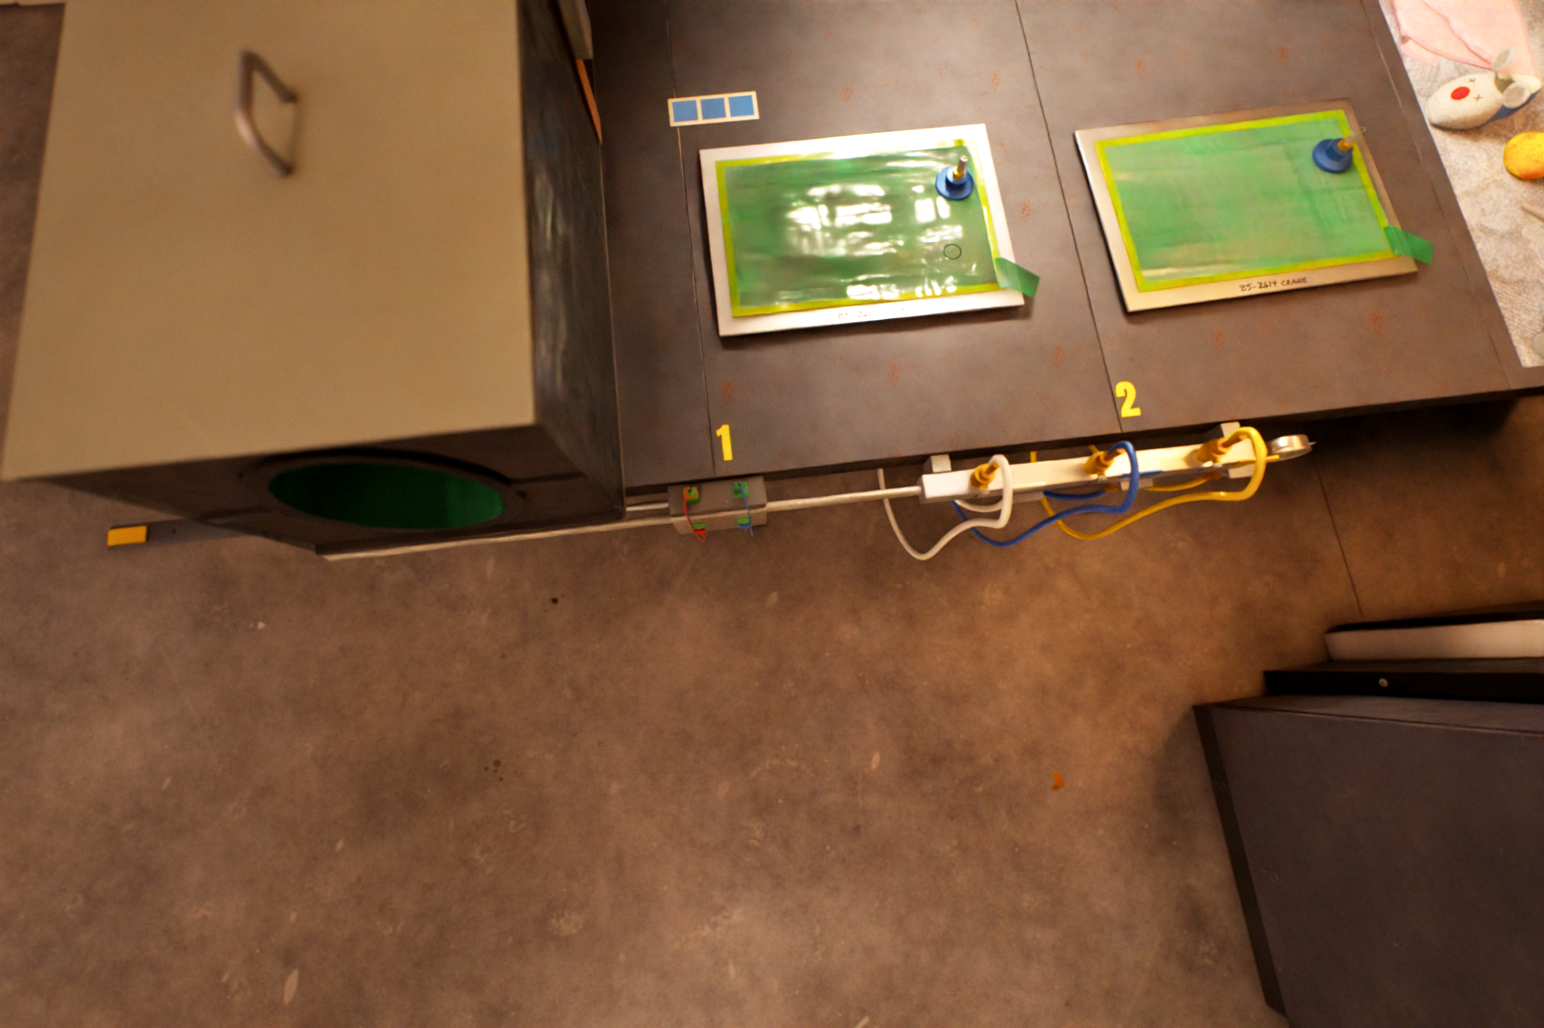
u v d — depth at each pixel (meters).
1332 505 1.624
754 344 1.002
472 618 1.538
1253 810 1.314
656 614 1.546
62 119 0.608
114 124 0.607
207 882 1.411
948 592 1.565
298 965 1.379
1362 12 1.154
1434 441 1.664
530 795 1.456
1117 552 1.591
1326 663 1.517
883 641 1.539
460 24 0.636
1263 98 1.112
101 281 0.573
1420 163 1.088
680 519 0.968
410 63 0.626
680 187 1.060
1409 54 1.131
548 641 1.529
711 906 1.413
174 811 1.440
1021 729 1.500
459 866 1.424
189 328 0.564
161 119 0.609
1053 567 1.582
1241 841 1.402
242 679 1.502
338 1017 1.359
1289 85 1.118
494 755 1.474
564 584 1.558
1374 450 1.656
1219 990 1.390
